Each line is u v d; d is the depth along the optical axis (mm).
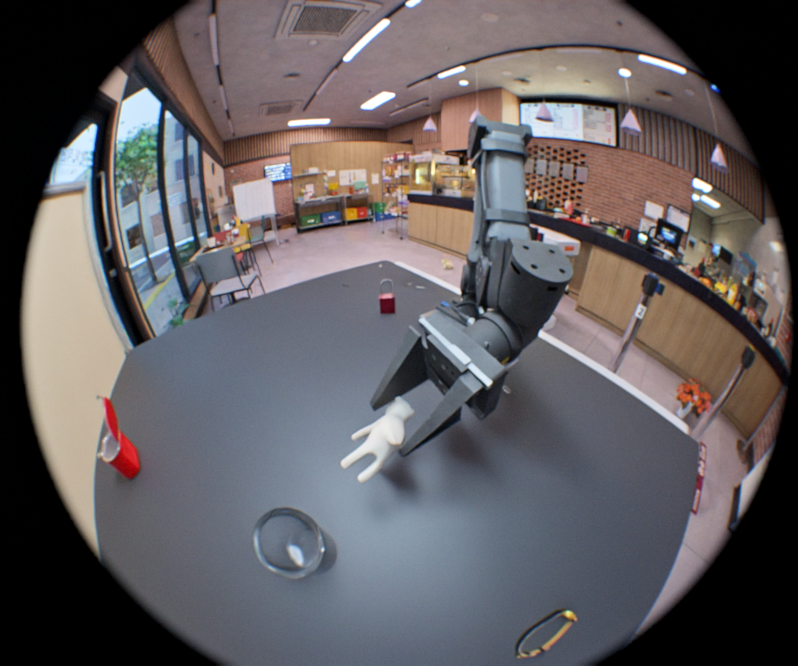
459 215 3218
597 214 3027
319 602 117
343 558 170
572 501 205
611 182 2543
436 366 241
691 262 3655
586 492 209
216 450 259
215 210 3501
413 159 3599
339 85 2912
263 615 78
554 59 1321
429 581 150
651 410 290
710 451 489
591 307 2024
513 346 223
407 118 5594
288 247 4404
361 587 141
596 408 327
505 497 231
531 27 832
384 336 521
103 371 252
